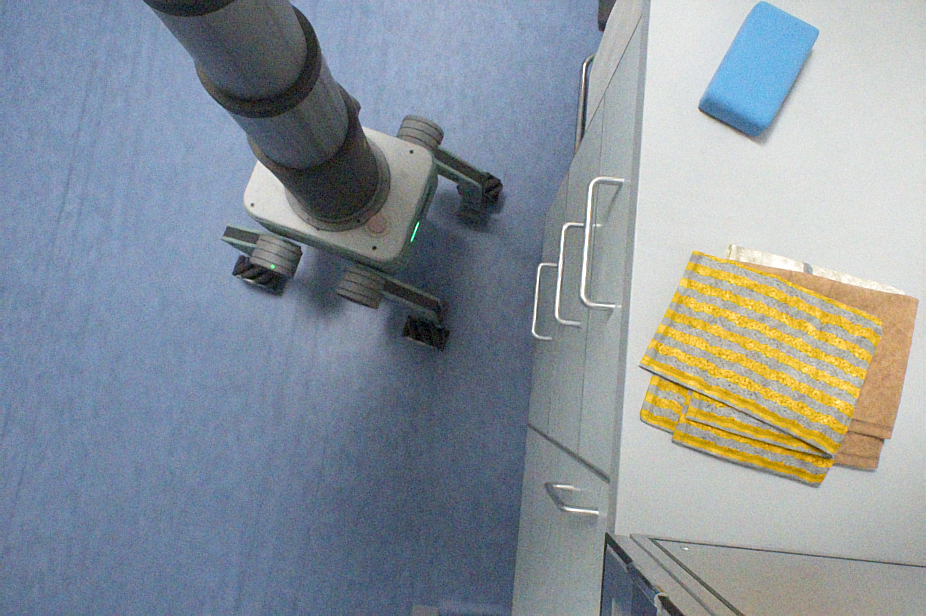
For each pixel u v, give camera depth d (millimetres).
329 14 1515
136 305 1433
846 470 499
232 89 613
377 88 1491
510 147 1470
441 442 1389
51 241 1453
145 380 1412
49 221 1458
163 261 1444
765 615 326
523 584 1091
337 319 1425
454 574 1355
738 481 499
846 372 466
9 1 1526
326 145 774
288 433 1395
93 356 1419
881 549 491
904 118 534
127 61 1505
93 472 1388
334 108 739
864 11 546
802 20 545
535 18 1509
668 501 497
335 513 1373
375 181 1006
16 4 1525
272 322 1425
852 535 493
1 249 1451
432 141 1128
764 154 531
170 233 1452
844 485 498
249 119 660
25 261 1447
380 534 1366
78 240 1452
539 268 1054
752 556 455
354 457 1387
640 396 507
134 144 1479
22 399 1409
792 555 471
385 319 1424
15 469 1390
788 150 531
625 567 429
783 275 490
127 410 1404
